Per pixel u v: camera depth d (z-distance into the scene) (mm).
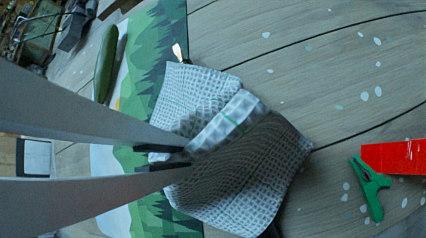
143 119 251
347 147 149
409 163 93
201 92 182
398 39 127
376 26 142
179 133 99
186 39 243
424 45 104
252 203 152
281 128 142
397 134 124
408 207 101
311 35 177
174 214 210
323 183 153
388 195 119
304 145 162
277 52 191
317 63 172
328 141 158
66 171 339
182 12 256
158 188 52
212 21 233
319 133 163
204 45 231
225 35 221
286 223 161
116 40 286
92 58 350
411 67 118
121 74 289
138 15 302
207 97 180
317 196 153
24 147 1651
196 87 185
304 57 178
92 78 335
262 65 196
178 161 70
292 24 188
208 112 121
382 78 138
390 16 133
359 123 146
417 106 118
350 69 155
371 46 145
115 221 251
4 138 1367
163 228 214
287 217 162
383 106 135
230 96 144
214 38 227
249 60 206
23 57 2331
